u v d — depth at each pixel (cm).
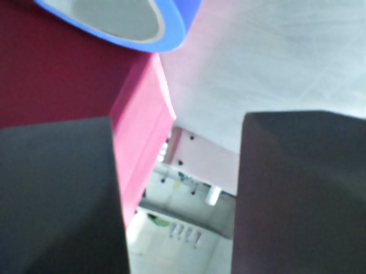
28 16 23.4
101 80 22.5
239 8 14.0
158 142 42.8
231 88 24.9
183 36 12.9
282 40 15.0
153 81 26.8
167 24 12.4
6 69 22.7
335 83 16.9
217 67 21.8
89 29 17.2
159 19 12.3
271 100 23.7
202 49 20.0
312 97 19.9
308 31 13.4
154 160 44.1
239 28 15.6
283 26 13.9
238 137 43.7
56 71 22.6
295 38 14.4
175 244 340.7
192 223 326.0
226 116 34.7
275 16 13.4
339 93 17.8
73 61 22.8
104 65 22.7
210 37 17.9
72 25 23.6
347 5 11.0
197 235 322.0
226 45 18.0
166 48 15.0
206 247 362.1
